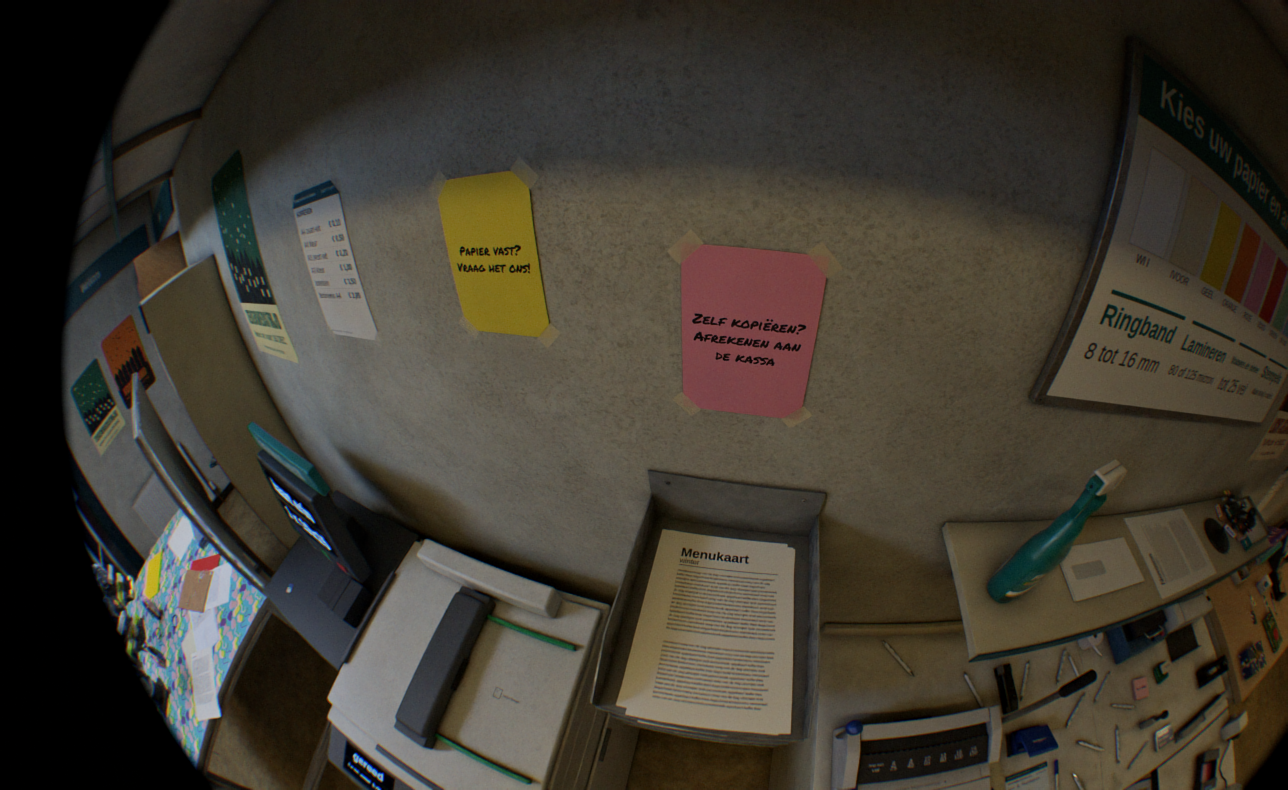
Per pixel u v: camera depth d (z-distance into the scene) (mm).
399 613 608
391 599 630
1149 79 168
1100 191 267
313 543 633
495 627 656
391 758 313
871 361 423
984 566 484
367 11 219
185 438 951
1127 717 410
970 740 497
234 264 486
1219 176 179
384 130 321
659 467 569
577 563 823
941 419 454
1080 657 650
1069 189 277
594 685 360
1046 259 323
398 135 326
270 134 301
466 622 608
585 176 350
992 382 414
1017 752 470
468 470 681
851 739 542
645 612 486
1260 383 282
